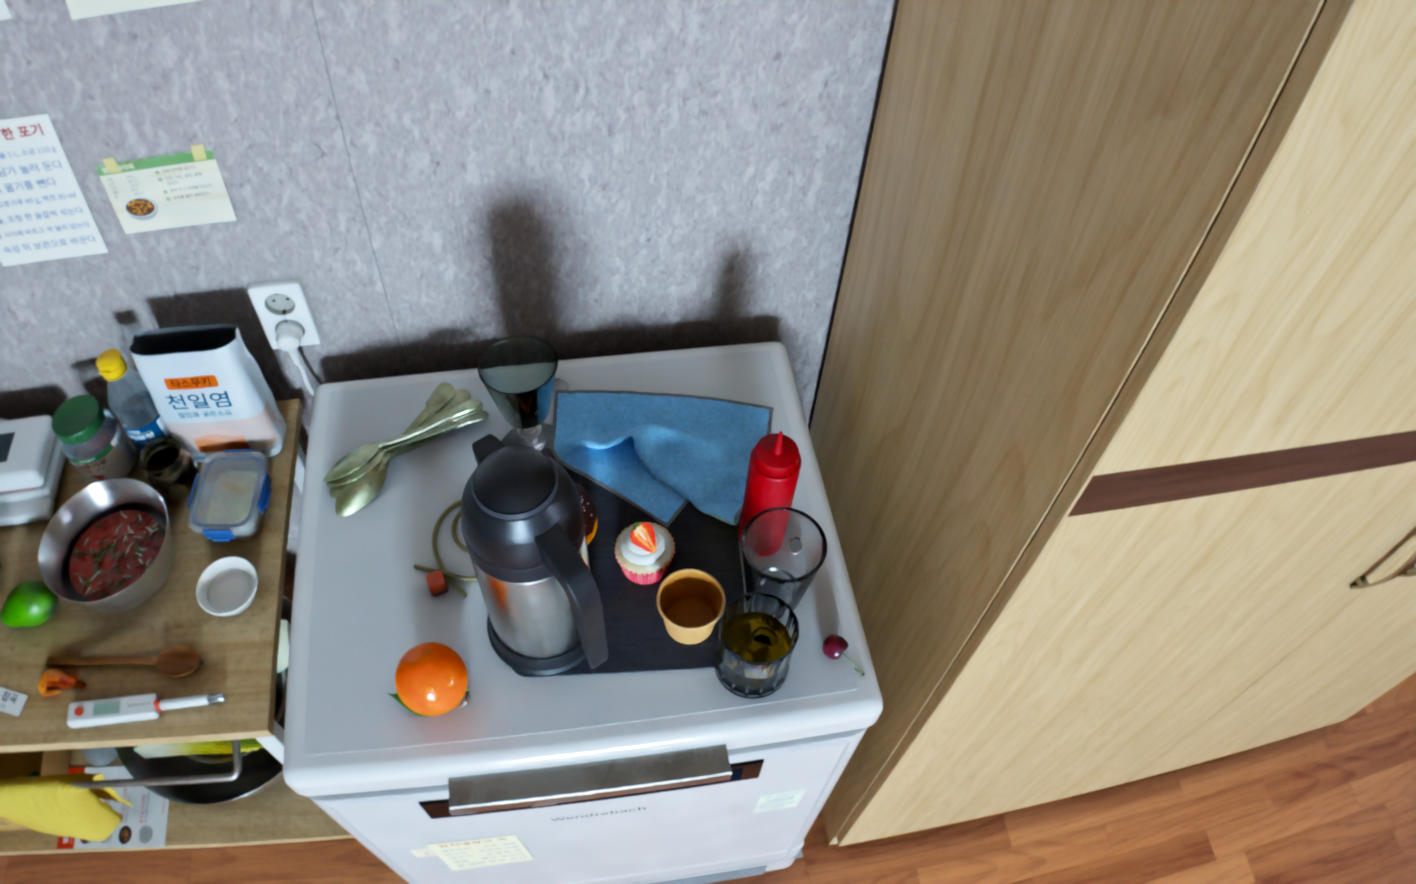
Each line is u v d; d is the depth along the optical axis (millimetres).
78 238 1020
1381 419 734
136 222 1025
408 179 1072
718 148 1123
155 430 1151
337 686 975
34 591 1014
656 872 1500
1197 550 871
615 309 1311
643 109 1059
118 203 998
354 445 1169
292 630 1014
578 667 1011
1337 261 548
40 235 1002
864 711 1011
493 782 952
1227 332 589
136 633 1056
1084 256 680
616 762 977
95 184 971
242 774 1481
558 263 1224
